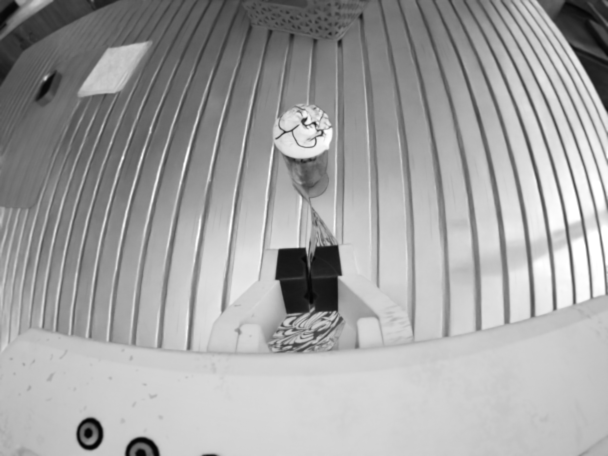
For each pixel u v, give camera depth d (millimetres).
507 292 301
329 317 156
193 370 56
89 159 426
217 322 76
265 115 407
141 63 493
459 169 353
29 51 692
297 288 92
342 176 378
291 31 460
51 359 55
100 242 373
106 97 474
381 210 346
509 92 396
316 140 247
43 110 505
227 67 451
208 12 525
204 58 468
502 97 385
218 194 374
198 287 338
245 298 84
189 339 328
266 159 383
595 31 855
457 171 352
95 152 438
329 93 409
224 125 424
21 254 386
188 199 377
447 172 353
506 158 352
